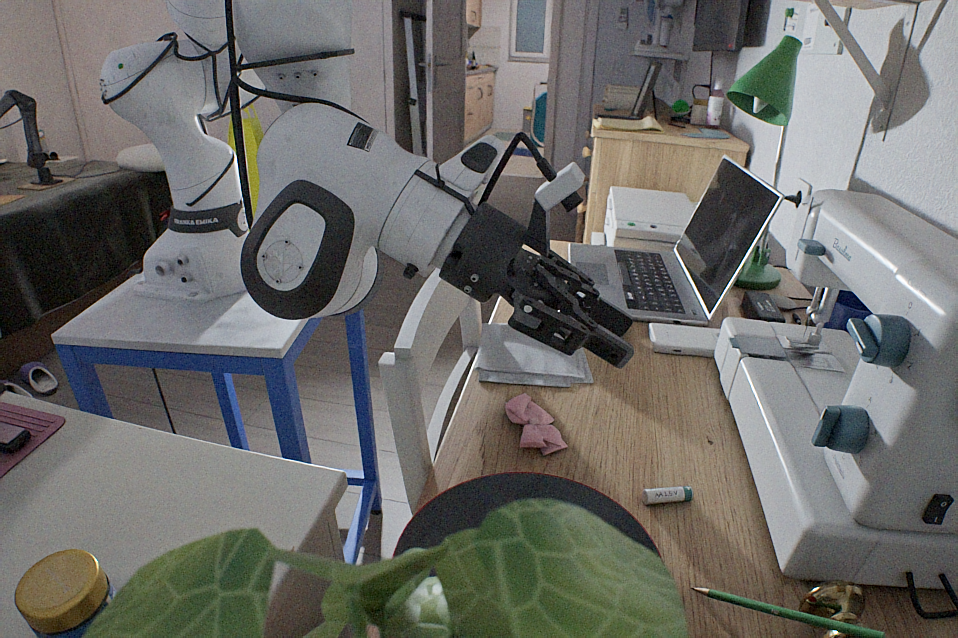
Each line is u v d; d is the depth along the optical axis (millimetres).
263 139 417
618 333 489
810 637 362
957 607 347
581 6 4267
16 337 1900
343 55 441
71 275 2087
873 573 378
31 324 1896
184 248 796
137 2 3186
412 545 398
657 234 1146
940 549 355
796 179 1088
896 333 326
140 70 637
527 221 3770
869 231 417
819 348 612
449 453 556
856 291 429
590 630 109
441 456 552
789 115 816
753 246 744
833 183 924
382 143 423
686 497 489
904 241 378
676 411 626
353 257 439
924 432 315
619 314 480
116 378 1923
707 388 670
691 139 1442
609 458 553
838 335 646
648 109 1821
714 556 438
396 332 2310
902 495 339
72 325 737
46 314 2035
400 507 1440
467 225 420
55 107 3505
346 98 495
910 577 366
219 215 792
